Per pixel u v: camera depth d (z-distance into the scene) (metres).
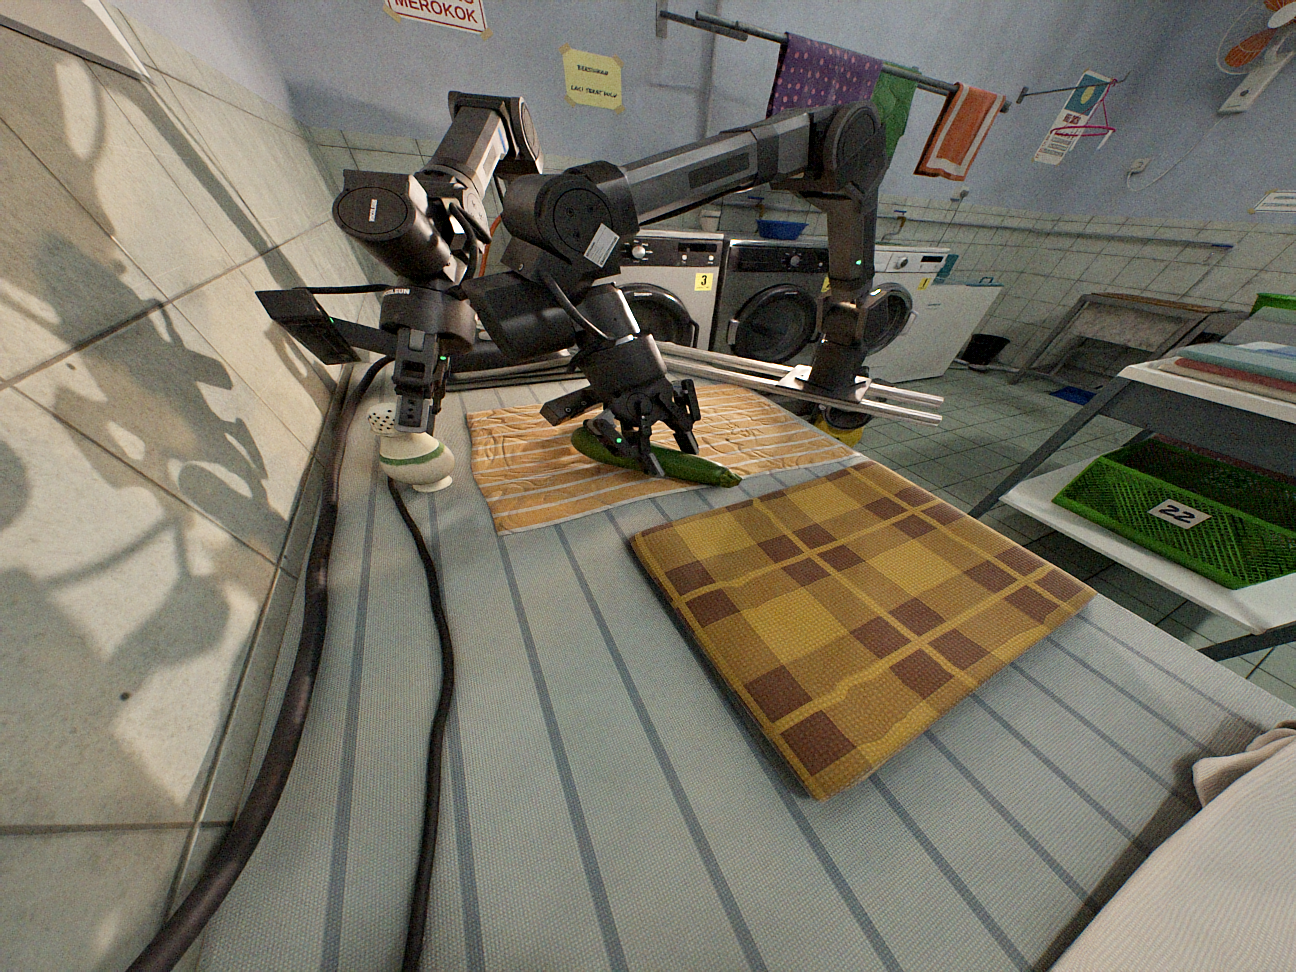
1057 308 2.966
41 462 0.182
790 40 1.121
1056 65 2.026
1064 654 0.295
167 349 0.285
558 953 0.163
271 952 0.158
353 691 0.241
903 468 1.834
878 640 0.277
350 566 0.319
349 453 0.451
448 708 0.234
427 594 0.302
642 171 0.275
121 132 0.327
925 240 2.524
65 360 0.210
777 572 0.325
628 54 1.366
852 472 0.444
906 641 0.278
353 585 0.304
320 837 0.187
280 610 0.298
